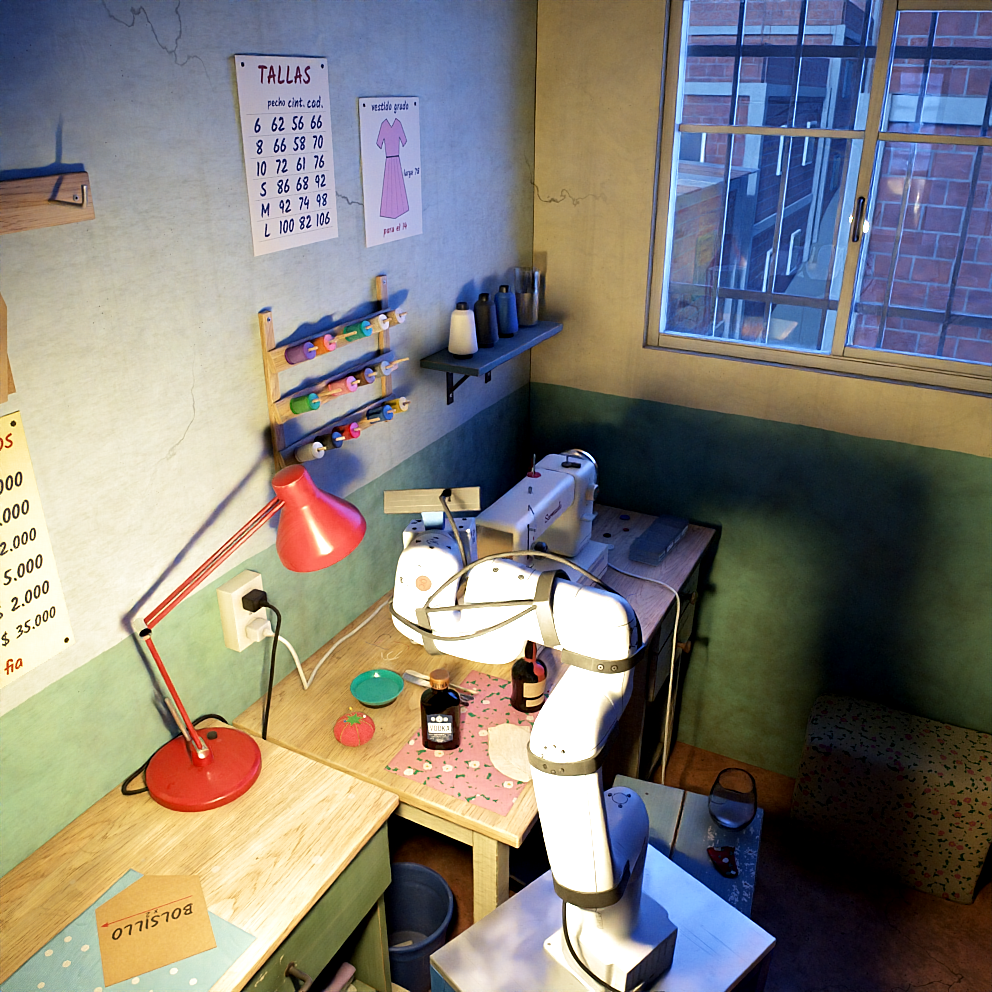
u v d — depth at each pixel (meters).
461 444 2.043
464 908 2.015
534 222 2.139
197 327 1.240
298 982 1.140
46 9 0.937
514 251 2.079
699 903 1.261
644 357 2.139
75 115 0.999
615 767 2.128
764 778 2.399
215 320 1.268
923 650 2.085
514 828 1.268
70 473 1.098
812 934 1.941
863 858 2.082
